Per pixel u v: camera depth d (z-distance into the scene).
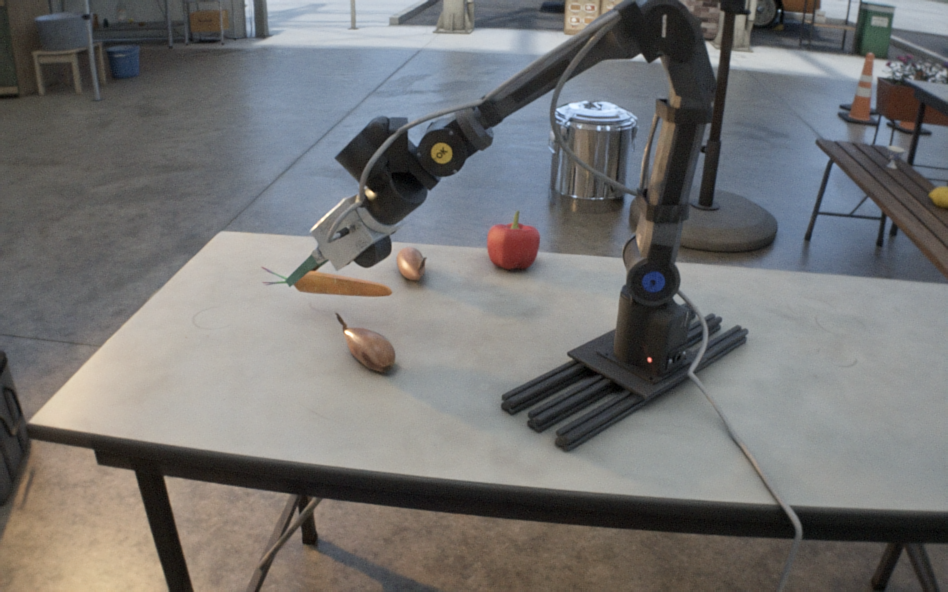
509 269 1.229
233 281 1.176
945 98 2.759
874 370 0.967
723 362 0.986
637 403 0.888
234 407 0.880
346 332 0.983
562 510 0.796
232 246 1.296
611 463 0.803
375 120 0.849
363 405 0.891
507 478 0.781
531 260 1.210
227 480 0.843
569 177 3.363
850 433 0.845
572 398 0.875
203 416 0.862
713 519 0.776
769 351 1.011
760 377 0.953
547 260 1.263
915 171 2.781
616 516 0.790
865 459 0.801
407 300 1.129
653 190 0.834
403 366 0.968
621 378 0.903
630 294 0.870
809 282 1.207
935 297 1.166
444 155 0.836
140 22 7.623
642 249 0.851
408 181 0.881
